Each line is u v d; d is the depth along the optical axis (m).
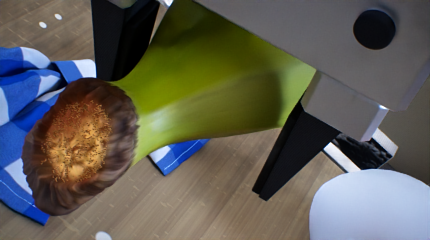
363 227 0.321
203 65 0.156
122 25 0.155
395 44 0.116
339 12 0.117
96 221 0.299
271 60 0.157
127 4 0.149
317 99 0.140
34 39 0.344
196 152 0.362
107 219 0.303
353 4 0.115
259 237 0.350
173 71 0.155
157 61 0.157
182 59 0.156
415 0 0.110
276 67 0.157
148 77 0.155
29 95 0.301
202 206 0.341
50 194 0.147
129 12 0.154
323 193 0.339
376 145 0.788
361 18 0.114
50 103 0.303
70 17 0.369
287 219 0.371
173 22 0.161
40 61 0.315
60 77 0.317
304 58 0.125
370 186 0.330
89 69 0.327
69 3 0.376
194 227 0.329
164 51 0.158
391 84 0.120
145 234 0.310
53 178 0.148
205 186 0.350
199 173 0.353
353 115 0.138
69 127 0.148
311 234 0.344
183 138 0.159
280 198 0.378
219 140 0.378
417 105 0.938
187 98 0.155
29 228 0.278
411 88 0.119
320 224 0.335
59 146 0.149
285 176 0.160
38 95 0.308
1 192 0.275
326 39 0.121
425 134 0.952
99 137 0.144
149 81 0.155
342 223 0.326
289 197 0.383
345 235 0.324
